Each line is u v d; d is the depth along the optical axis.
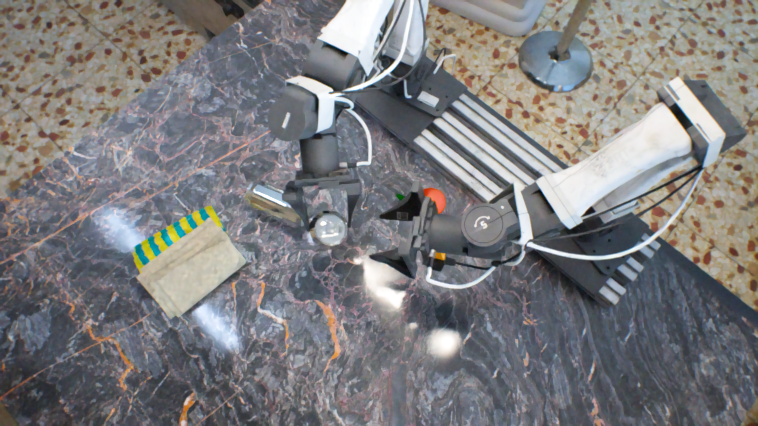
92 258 1.038
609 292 0.984
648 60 2.171
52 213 1.073
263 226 1.068
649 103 2.090
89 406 0.934
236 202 1.087
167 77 1.201
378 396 0.948
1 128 2.013
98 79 2.102
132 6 2.245
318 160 0.758
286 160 1.124
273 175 1.111
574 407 0.944
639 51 2.188
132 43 2.171
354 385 0.955
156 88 1.190
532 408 0.943
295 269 1.035
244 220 1.072
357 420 0.932
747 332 0.998
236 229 1.065
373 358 0.973
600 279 0.987
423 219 0.726
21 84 2.090
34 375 0.952
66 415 0.927
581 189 0.678
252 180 1.106
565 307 1.013
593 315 1.008
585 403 0.947
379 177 1.112
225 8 1.668
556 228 0.718
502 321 1.002
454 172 1.074
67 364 0.961
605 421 0.936
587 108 2.077
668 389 0.957
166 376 0.956
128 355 0.969
